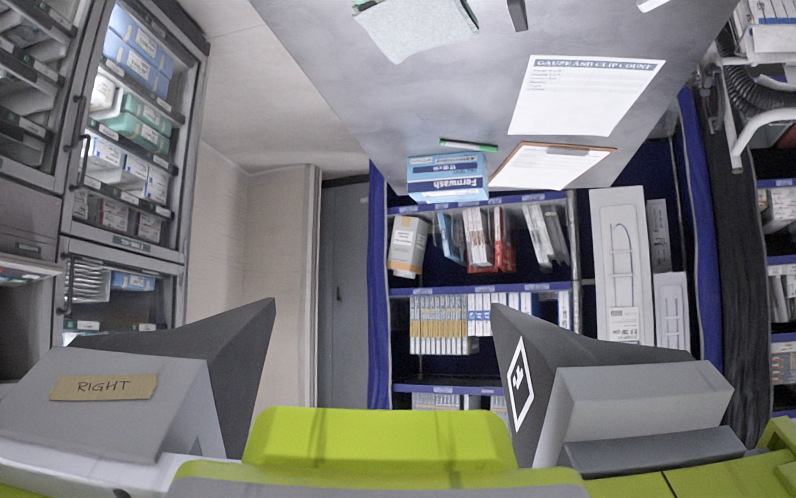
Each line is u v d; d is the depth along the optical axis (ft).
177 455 0.225
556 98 2.555
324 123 9.691
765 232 6.737
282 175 12.451
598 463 0.265
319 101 8.699
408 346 9.547
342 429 0.194
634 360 0.325
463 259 8.492
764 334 5.469
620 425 0.280
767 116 2.361
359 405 11.848
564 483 0.174
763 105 3.134
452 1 1.711
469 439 0.190
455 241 8.334
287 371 11.516
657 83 2.302
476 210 7.685
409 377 9.493
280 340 11.726
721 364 5.730
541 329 0.402
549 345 0.356
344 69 2.308
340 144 10.856
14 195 3.179
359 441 0.188
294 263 11.884
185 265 5.789
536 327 0.409
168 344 0.326
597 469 0.260
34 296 3.563
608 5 1.717
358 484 0.174
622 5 1.705
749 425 5.349
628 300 6.678
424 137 3.189
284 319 11.765
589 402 0.272
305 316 11.491
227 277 11.686
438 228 9.273
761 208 5.996
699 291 5.980
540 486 0.173
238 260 12.314
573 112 2.721
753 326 5.532
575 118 2.803
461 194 3.531
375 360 7.728
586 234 8.813
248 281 12.406
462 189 3.414
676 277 6.433
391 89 2.522
